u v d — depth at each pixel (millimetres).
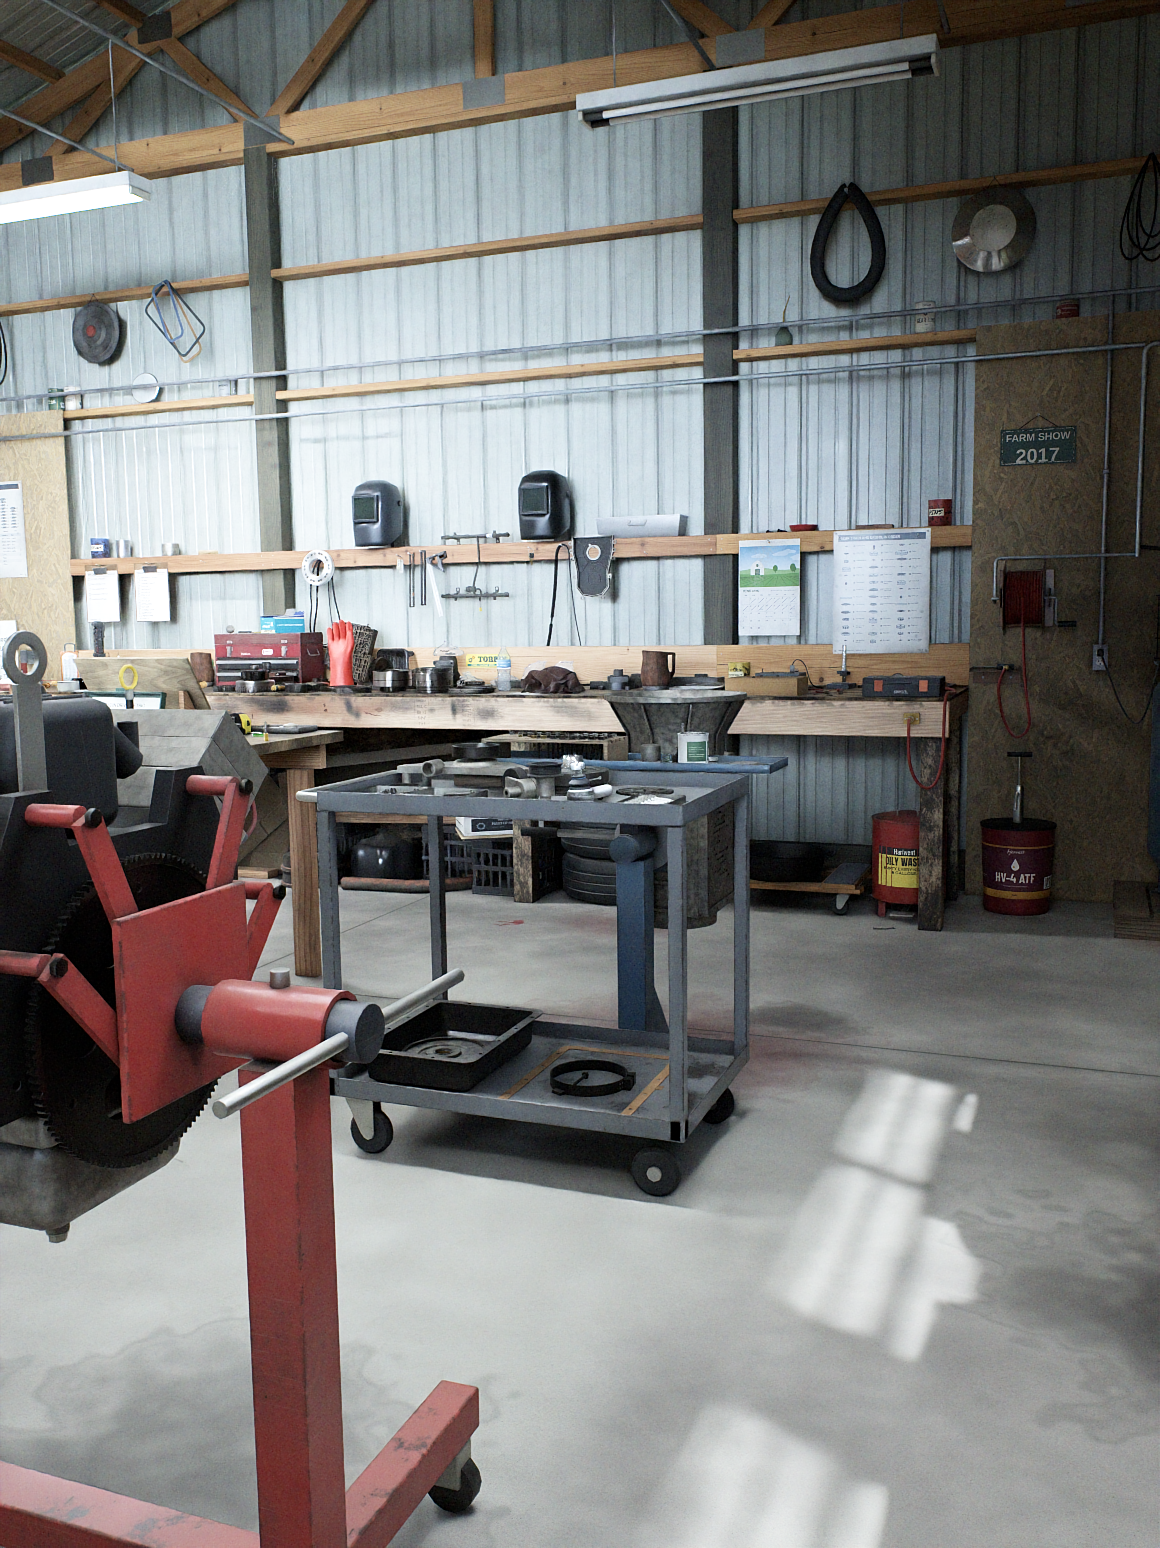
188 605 7372
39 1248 2652
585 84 6117
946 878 5760
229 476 7169
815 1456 1958
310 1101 1438
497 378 6429
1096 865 5652
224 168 6957
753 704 5325
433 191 6550
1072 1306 2371
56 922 1407
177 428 7254
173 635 7419
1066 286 5560
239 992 1437
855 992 4375
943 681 5189
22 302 7410
